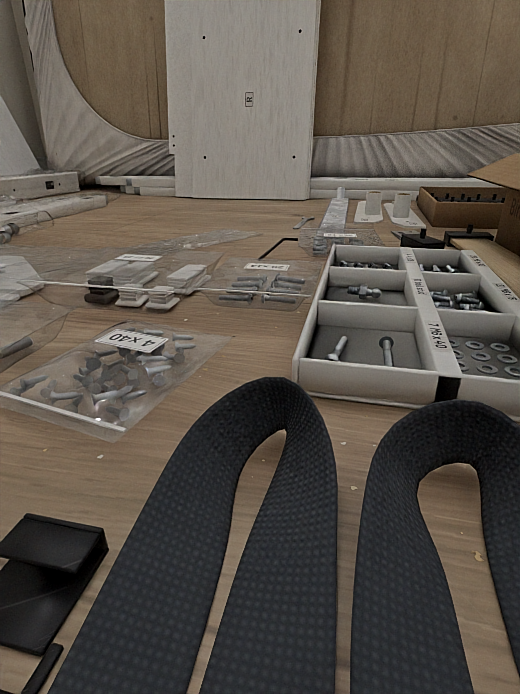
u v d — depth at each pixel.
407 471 0.180
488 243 0.563
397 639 0.123
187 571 0.145
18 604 0.137
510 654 0.124
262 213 0.920
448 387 0.227
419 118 1.126
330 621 0.126
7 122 1.432
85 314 0.378
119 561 0.143
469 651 0.125
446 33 1.049
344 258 0.517
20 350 0.303
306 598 0.134
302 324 0.353
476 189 0.962
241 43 1.044
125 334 0.283
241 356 0.301
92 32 1.237
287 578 0.141
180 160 1.172
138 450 0.209
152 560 0.145
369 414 0.235
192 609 0.135
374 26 1.078
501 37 1.028
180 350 0.281
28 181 1.184
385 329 0.328
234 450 0.194
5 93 1.532
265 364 0.289
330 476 0.165
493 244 0.556
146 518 0.154
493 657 0.124
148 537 0.150
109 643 0.125
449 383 0.226
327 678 0.115
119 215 0.913
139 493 0.183
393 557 0.143
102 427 0.226
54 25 1.252
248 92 1.071
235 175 1.135
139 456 0.205
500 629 0.131
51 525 0.153
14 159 1.418
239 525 0.167
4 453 0.208
